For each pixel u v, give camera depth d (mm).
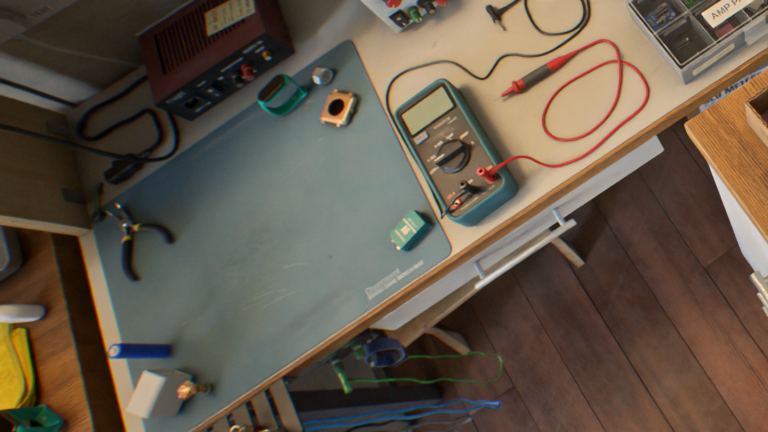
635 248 1492
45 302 791
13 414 699
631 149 806
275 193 810
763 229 575
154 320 765
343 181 806
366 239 775
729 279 1447
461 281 862
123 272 793
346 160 816
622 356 1410
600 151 787
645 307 1444
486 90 832
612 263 1485
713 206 1508
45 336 774
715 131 611
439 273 763
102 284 792
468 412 1397
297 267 771
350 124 834
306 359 732
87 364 765
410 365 1444
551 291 1475
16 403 725
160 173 840
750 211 582
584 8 856
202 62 814
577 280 1479
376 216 785
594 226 1520
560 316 1454
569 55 828
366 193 797
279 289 763
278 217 798
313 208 797
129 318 769
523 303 1472
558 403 1387
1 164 760
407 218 760
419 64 857
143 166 850
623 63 823
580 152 789
